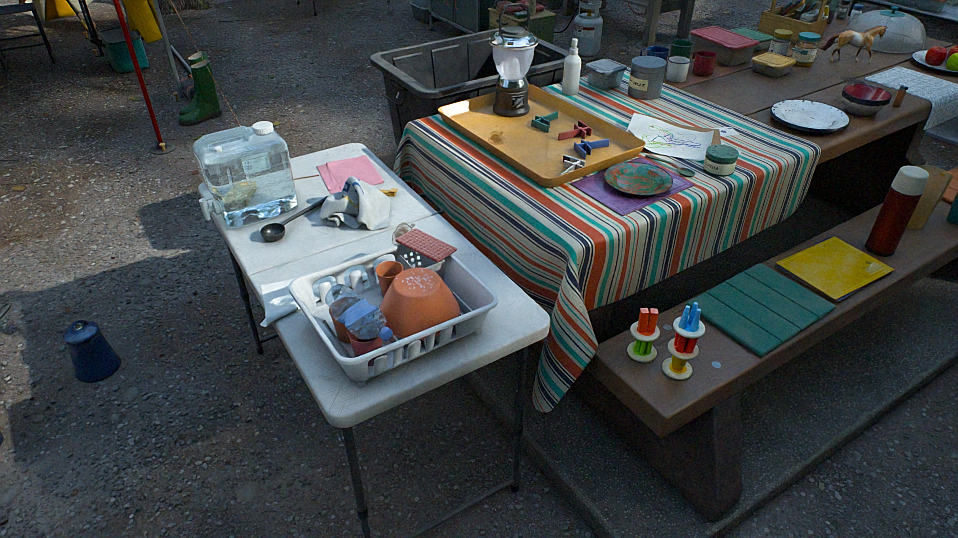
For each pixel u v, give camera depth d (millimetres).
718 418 1788
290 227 1998
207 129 4347
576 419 2263
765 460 2127
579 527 2036
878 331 2622
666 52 2651
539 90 2428
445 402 2445
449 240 1941
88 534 2019
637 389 1706
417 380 1490
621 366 1773
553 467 2119
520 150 2113
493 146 2049
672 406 1660
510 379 2414
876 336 2598
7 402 2445
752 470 2096
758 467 2105
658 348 1829
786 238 3152
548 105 2395
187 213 3512
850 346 2553
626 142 2132
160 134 4046
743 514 2004
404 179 2459
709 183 1946
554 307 1775
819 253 2163
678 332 1651
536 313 1676
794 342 1855
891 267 2109
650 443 2072
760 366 1800
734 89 2539
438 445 2288
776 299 1972
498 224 1968
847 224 2336
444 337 1524
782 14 3098
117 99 4745
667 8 5628
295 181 2226
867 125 2277
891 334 2608
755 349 1803
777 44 2780
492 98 2398
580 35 5270
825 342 2571
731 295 1988
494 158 2076
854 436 2290
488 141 2166
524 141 2166
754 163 2046
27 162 3969
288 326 1637
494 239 2026
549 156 2080
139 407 2427
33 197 3632
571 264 1698
